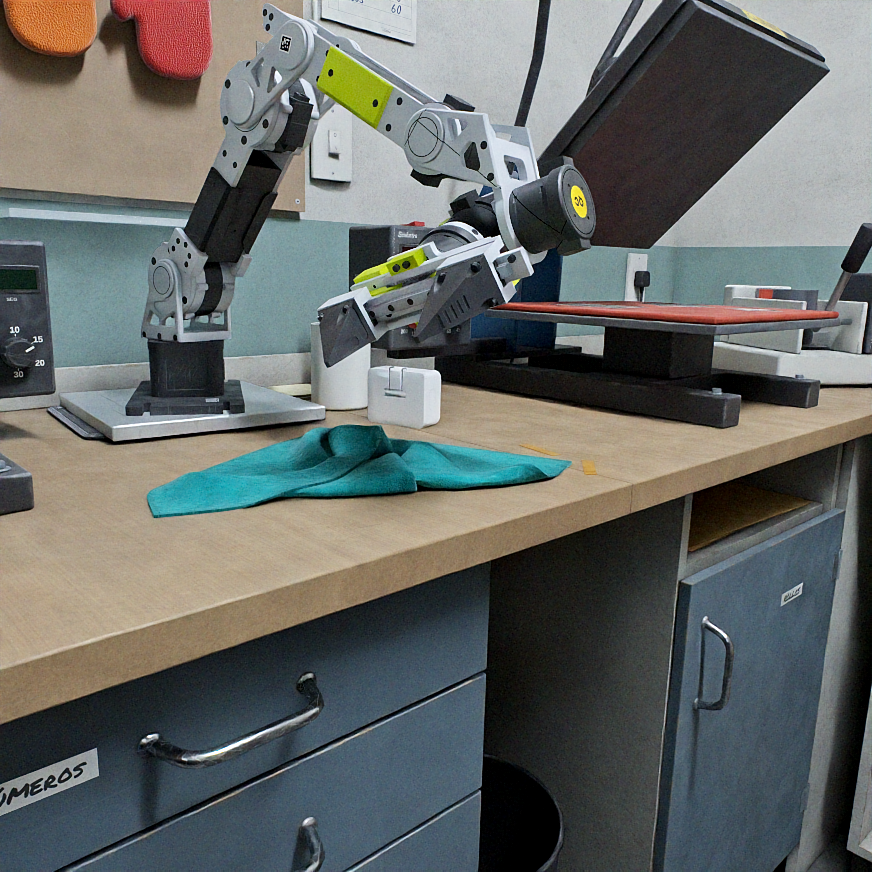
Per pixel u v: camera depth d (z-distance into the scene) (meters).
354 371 1.019
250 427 0.909
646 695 0.965
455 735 0.655
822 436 0.995
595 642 1.015
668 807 0.965
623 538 0.962
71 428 0.865
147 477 0.685
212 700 0.486
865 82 1.612
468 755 0.672
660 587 0.931
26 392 0.781
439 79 1.361
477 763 0.682
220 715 0.492
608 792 1.030
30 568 0.475
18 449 0.775
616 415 1.046
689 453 0.830
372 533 0.554
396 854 0.630
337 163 1.235
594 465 0.765
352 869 0.599
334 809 0.574
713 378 1.196
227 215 0.839
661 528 0.920
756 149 1.793
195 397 0.921
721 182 1.864
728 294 1.520
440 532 0.560
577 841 1.082
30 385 0.782
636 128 1.036
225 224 0.847
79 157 0.974
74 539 0.527
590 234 0.636
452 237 0.629
